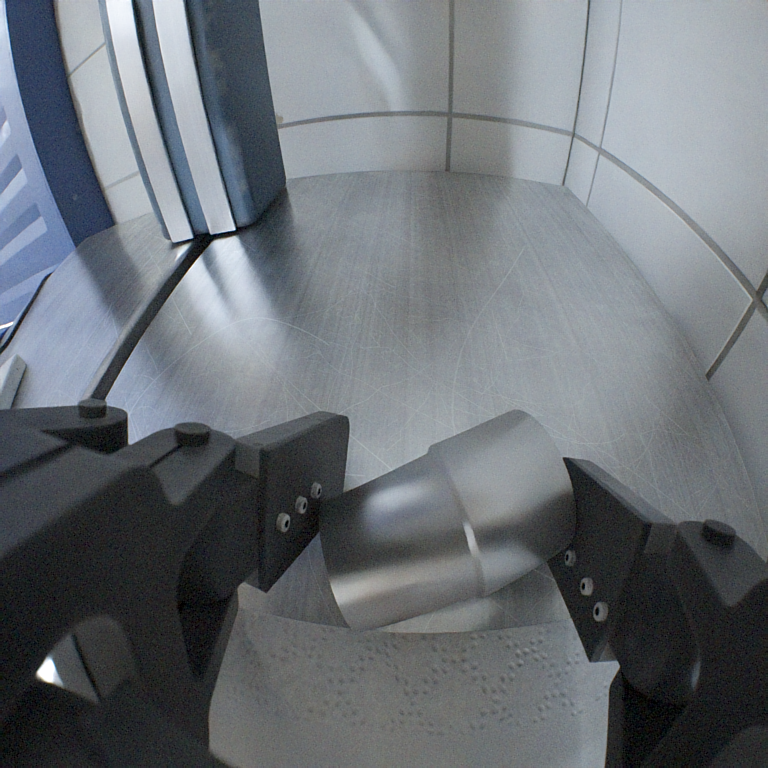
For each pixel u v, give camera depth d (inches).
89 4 4.28
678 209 4.99
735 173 2.87
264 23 7.53
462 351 4.31
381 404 3.84
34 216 9.97
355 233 6.59
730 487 2.55
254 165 6.71
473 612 2.41
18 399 4.29
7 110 4.24
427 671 2.10
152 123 4.96
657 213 5.80
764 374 2.87
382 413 3.76
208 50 4.11
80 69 6.55
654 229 6.04
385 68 8.99
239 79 5.20
